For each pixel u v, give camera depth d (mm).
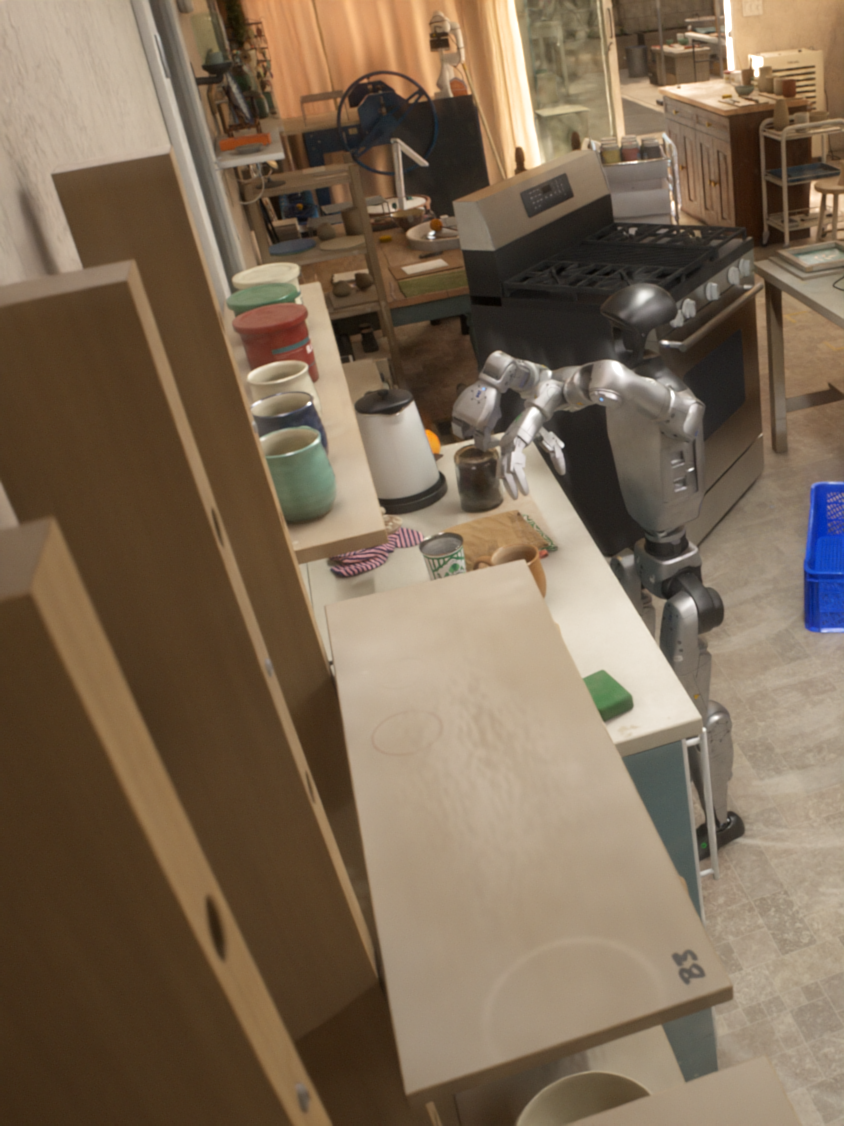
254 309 1746
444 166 7357
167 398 562
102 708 308
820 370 5166
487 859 916
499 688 1116
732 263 3689
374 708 1100
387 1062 865
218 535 638
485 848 927
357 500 1393
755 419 4113
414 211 6166
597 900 872
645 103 12418
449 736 1056
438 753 1035
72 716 293
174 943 342
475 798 980
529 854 918
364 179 8121
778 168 6808
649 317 2027
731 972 2353
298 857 735
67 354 533
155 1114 376
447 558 1941
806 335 5576
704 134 6986
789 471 4311
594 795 975
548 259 3630
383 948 841
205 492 613
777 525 3961
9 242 775
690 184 7475
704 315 3563
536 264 3590
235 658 647
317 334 1977
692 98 6981
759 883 2558
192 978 352
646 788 1681
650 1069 1192
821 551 3772
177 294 916
